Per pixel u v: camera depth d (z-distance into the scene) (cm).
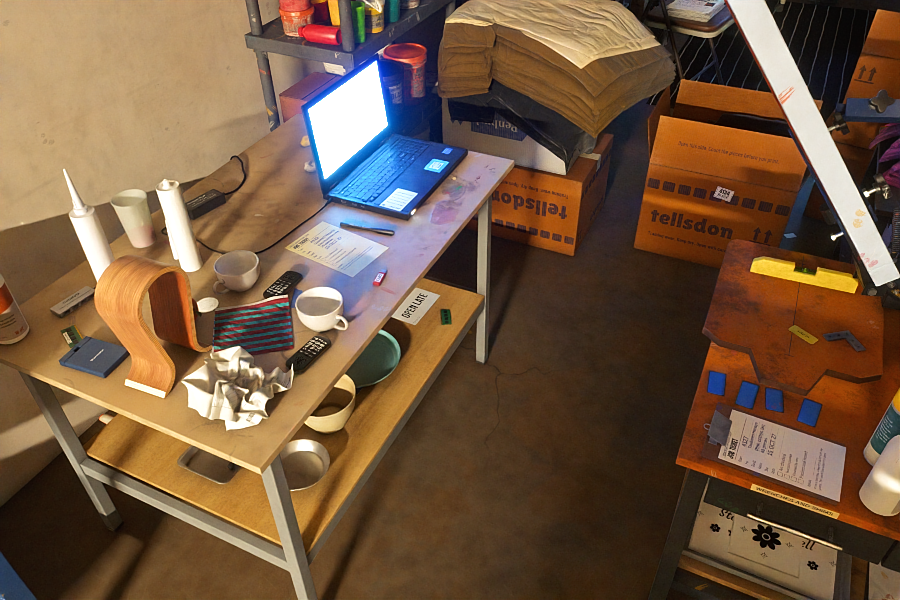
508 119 269.1
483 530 198.0
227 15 234.9
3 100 175.4
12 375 198.4
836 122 149.0
